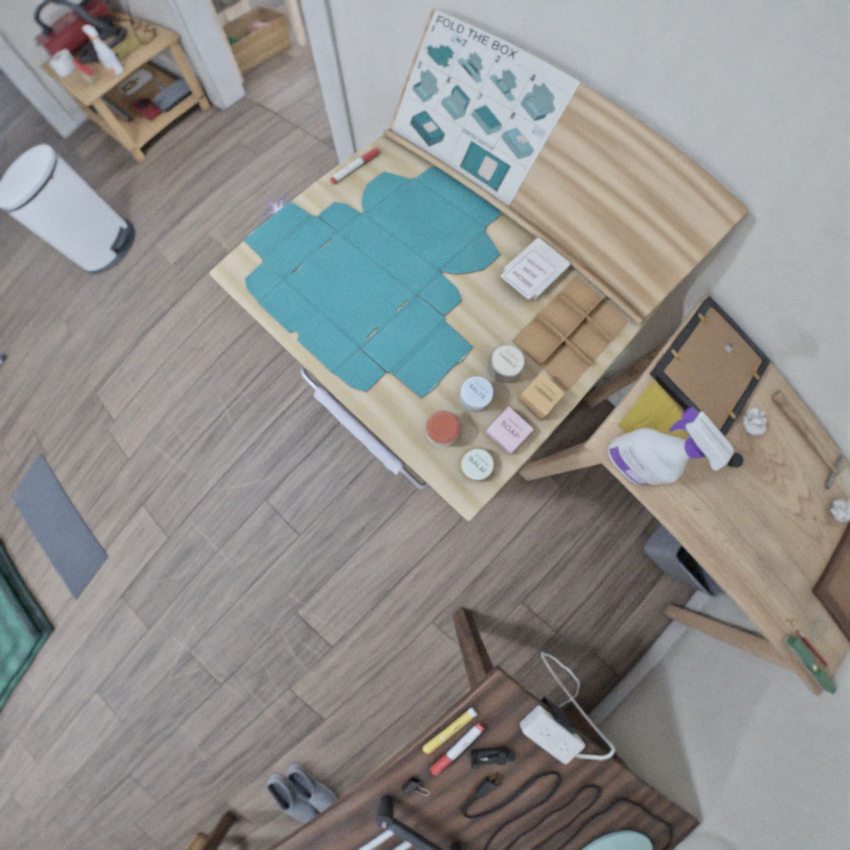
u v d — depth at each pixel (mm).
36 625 1381
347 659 1415
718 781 728
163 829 1289
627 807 664
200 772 1340
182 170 1704
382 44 820
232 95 1719
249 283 812
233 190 1676
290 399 1540
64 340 1590
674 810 657
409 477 825
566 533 1471
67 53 1185
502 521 1478
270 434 1523
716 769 763
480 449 745
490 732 696
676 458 566
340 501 1491
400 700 1394
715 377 746
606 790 672
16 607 1348
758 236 594
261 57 1778
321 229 827
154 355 1571
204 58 1423
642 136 573
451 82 700
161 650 1413
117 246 1575
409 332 793
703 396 741
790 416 742
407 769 686
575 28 510
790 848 445
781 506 727
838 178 394
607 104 571
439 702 1392
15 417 1544
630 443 647
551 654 1412
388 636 1427
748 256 644
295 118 1736
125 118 1640
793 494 730
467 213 830
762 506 727
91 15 1102
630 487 740
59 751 1329
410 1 649
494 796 676
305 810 1280
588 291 806
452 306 800
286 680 1403
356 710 1388
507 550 1465
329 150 1699
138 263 1633
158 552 1466
